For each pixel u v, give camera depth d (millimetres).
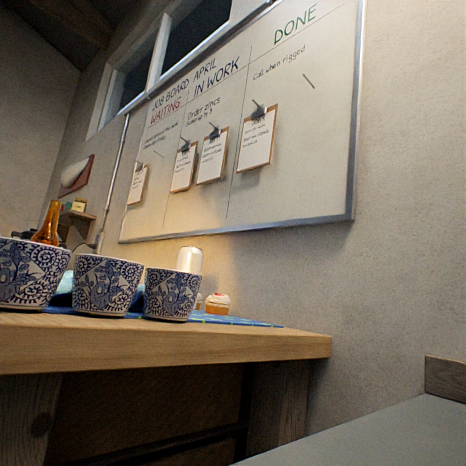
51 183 3186
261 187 886
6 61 3064
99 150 2224
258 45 1074
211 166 1062
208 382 554
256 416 597
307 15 927
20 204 3073
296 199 782
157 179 1385
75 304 384
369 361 582
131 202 1480
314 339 593
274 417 568
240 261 898
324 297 680
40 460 298
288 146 849
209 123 1078
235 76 1131
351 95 740
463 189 541
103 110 2664
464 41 602
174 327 398
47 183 3251
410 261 574
